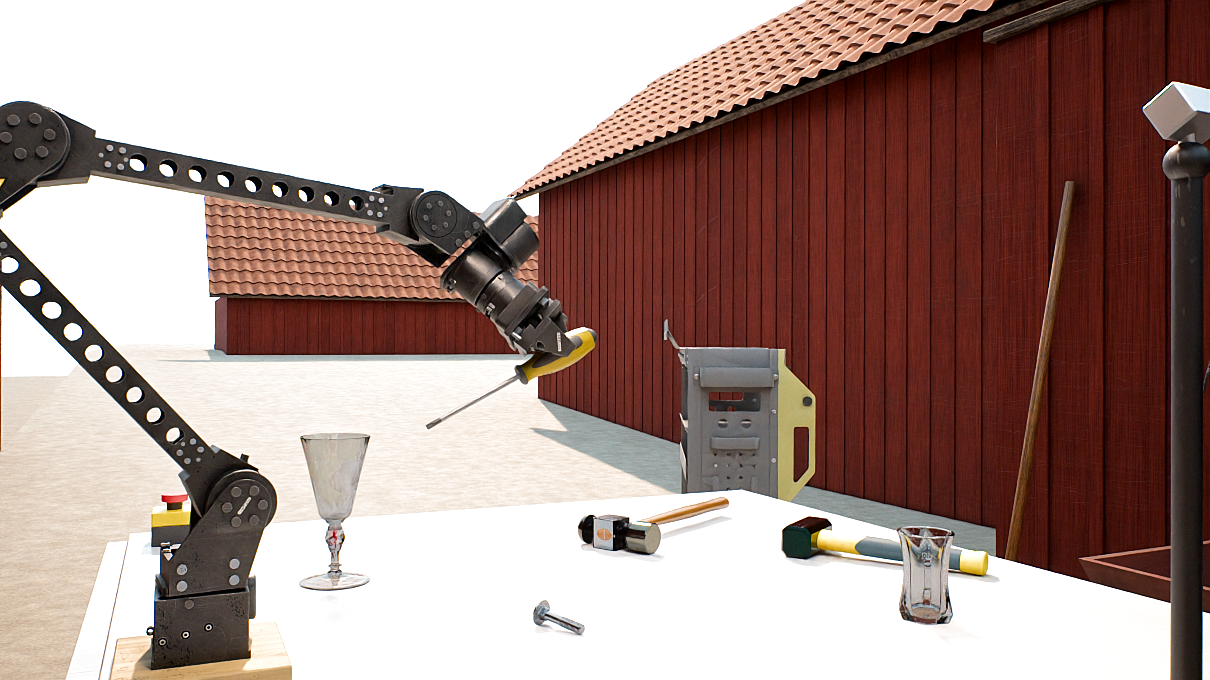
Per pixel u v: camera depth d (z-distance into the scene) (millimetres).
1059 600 1224
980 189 5471
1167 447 2209
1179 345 615
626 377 9597
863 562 1431
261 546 1525
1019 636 1074
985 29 5452
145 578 1318
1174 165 614
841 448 6569
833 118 6678
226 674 898
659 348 8971
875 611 1172
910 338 5985
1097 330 2367
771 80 7302
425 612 1161
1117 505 2323
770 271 7355
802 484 3389
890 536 1621
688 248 8492
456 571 1366
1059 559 2472
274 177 985
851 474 6485
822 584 1301
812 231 6886
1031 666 975
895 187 6113
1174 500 617
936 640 1059
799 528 1452
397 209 1054
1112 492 2335
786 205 7172
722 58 10329
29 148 851
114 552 1490
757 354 3404
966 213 5575
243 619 939
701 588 1278
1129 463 2295
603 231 10110
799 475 7009
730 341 7848
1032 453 2344
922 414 5887
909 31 5734
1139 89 2276
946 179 5718
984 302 5450
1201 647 611
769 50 8583
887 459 6167
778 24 9692
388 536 1606
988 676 946
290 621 1121
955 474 5641
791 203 7103
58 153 863
